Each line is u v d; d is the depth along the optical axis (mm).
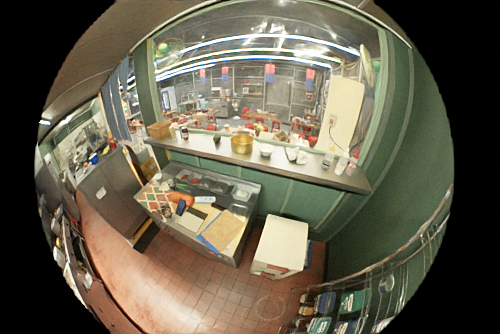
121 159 970
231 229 899
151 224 1460
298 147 910
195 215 981
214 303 920
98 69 533
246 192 1152
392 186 548
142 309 557
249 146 857
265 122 5549
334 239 1290
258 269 881
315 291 957
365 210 865
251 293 1049
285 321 698
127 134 1616
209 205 1074
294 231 818
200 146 972
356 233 885
